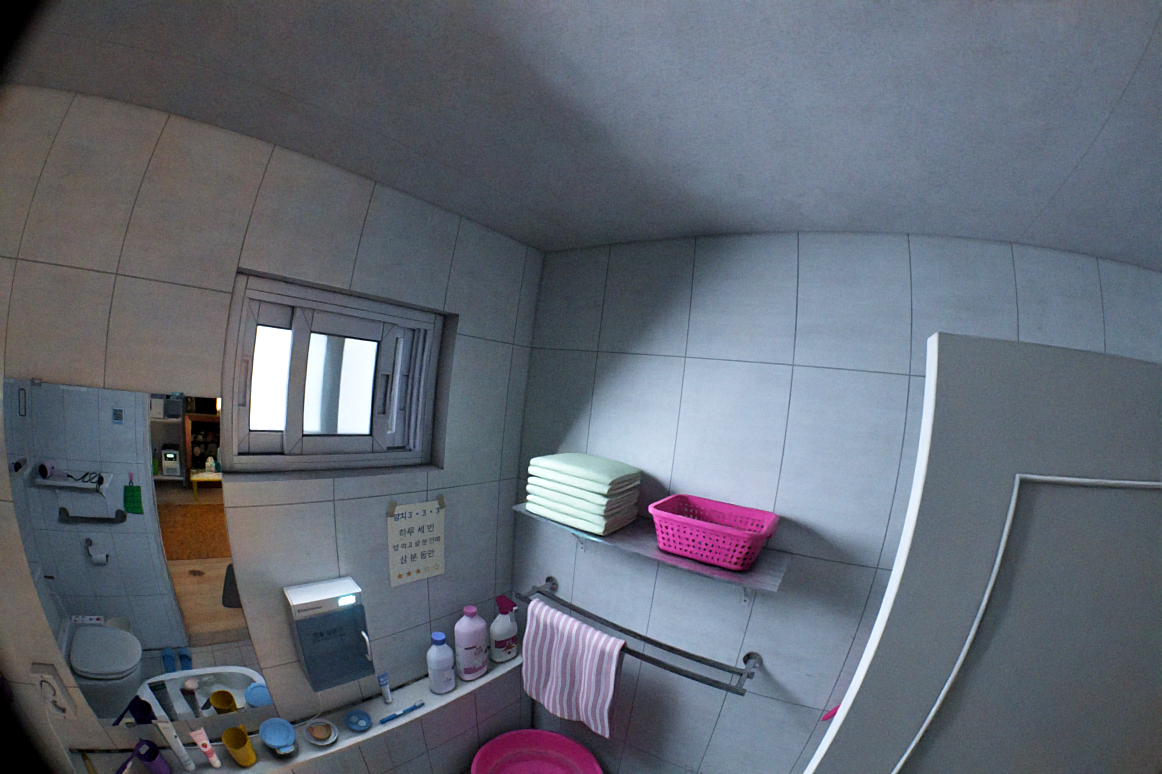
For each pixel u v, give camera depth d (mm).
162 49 145
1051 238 429
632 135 535
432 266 860
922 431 292
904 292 657
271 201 511
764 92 389
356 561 720
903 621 256
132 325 311
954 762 177
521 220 927
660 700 852
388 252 756
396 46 324
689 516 835
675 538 707
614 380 1011
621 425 990
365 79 375
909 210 564
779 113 423
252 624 478
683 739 798
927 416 281
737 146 522
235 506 492
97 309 242
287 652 533
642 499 942
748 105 421
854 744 248
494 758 842
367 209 694
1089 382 181
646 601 909
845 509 692
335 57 316
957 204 484
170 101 247
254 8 180
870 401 687
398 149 577
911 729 221
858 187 548
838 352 729
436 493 918
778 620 732
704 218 809
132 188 257
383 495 789
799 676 681
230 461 528
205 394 448
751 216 758
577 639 832
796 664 691
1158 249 219
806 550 725
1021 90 202
